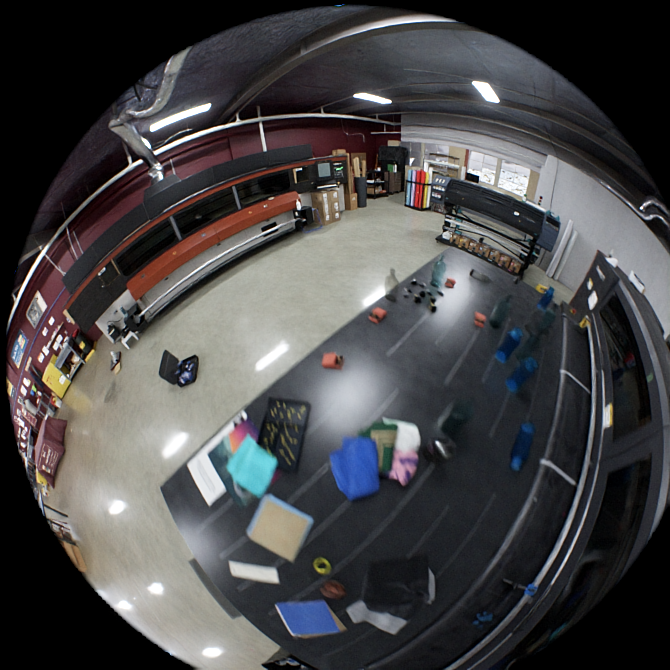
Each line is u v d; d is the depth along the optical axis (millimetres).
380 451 713
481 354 1016
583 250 2285
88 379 2151
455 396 887
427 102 2911
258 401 920
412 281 1385
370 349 1071
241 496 656
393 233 4136
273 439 806
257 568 473
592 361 773
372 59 947
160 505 1170
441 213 5323
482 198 2619
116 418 1703
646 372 268
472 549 486
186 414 1822
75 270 1087
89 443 1336
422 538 551
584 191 1431
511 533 495
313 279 3101
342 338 1123
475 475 670
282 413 870
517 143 2884
